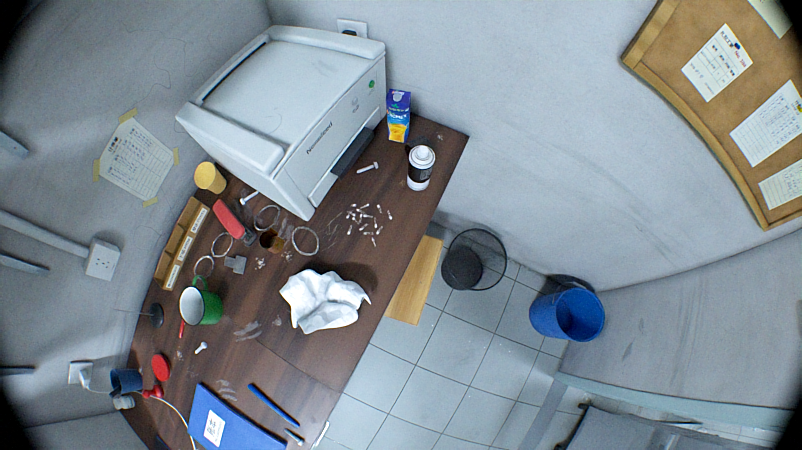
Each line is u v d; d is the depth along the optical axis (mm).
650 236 571
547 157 598
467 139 654
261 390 430
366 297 465
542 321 1070
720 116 176
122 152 314
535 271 1293
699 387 271
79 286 241
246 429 376
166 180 479
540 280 1277
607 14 224
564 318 1199
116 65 206
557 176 635
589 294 990
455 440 979
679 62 184
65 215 192
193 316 438
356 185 598
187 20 306
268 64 462
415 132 655
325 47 469
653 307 664
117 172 316
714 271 398
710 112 191
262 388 432
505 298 1243
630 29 217
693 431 366
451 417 1029
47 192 137
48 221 148
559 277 1210
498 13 339
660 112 293
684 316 477
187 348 440
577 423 968
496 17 348
